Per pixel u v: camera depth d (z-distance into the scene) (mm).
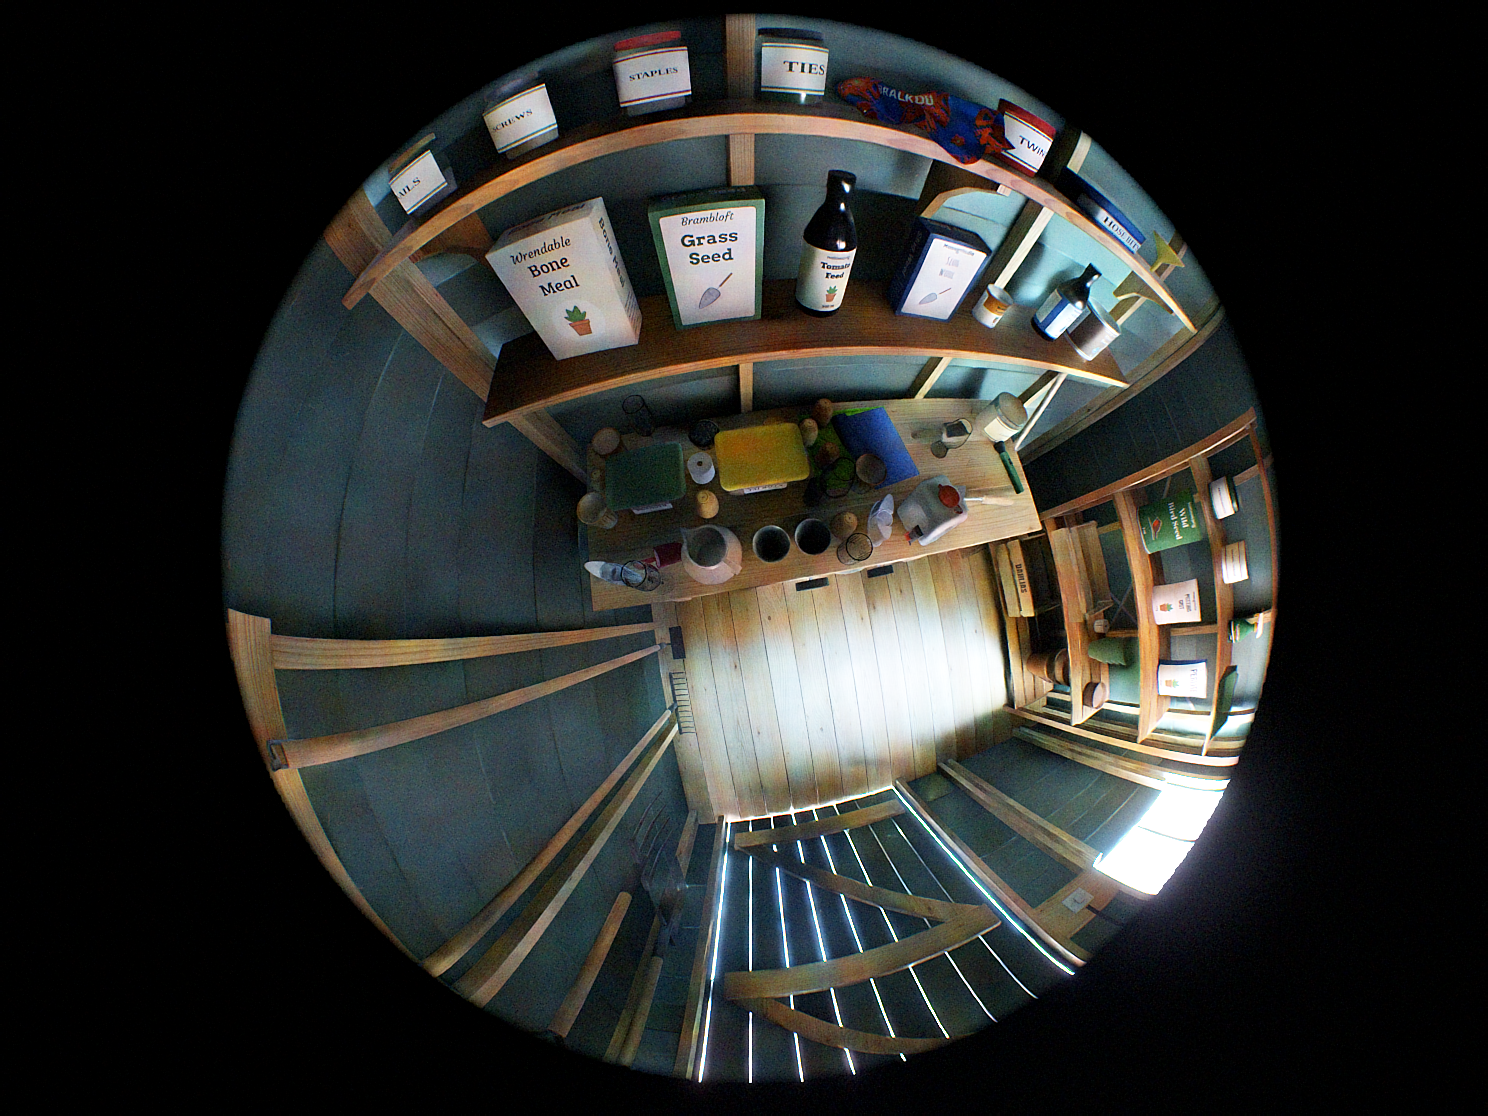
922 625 1590
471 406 488
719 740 1478
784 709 1511
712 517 815
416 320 279
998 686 1508
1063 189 143
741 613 1608
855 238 310
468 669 416
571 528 907
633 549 799
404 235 110
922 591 1626
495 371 436
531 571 673
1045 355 454
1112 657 850
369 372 231
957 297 393
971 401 900
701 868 1013
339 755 101
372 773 170
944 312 431
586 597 932
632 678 1162
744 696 1525
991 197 278
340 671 178
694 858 1088
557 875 398
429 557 376
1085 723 1110
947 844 852
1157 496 715
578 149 117
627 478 723
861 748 1463
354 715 179
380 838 126
